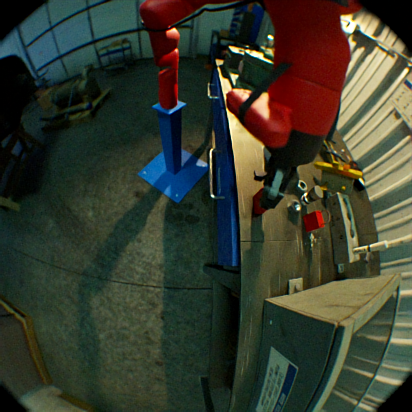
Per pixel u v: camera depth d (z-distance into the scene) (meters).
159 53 0.295
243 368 0.193
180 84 1.899
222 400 0.626
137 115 1.540
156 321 0.897
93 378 0.554
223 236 0.415
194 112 1.627
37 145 1.171
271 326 0.201
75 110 1.301
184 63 2.366
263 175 0.334
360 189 0.384
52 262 0.900
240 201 0.312
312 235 0.306
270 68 0.354
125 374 0.662
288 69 0.068
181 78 1.998
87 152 1.302
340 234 0.278
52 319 0.705
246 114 0.103
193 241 1.127
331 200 0.316
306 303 0.175
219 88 0.562
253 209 0.310
